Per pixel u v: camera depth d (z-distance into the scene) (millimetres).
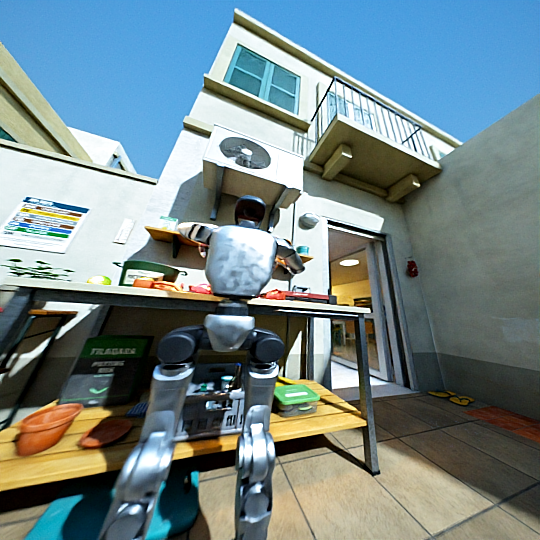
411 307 1781
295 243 1545
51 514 455
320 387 1033
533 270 1271
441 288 1764
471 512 543
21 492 522
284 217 1600
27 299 496
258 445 378
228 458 688
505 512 549
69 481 562
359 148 1769
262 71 2231
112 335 845
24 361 796
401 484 622
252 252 489
